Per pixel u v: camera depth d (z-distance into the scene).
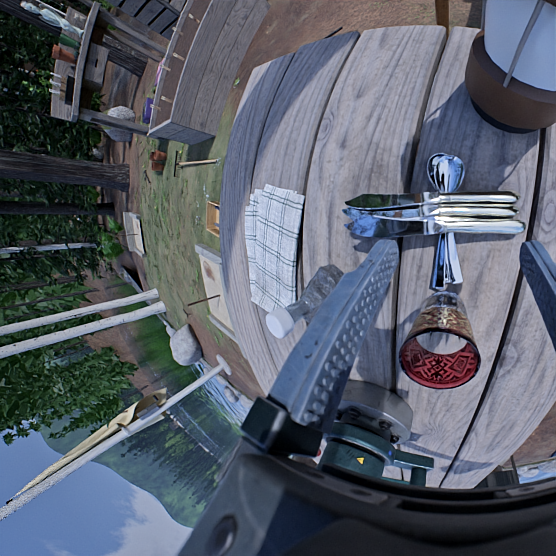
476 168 0.192
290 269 0.190
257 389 1.168
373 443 0.145
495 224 0.178
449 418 0.250
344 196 0.191
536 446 1.352
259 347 0.224
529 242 0.102
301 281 0.212
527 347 0.228
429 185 0.193
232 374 1.149
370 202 0.158
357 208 0.154
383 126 0.180
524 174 0.194
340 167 0.185
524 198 0.198
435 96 0.177
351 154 0.183
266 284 0.195
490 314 0.218
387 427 0.183
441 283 0.196
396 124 0.180
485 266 0.208
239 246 0.192
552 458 1.589
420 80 0.172
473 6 0.677
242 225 0.187
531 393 0.246
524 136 0.187
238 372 1.131
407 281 0.208
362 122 0.178
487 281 0.211
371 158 0.185
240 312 0.211
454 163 0.180
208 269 0.863
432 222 0.166
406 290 0.210
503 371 0.234
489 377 0.255
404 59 0.164
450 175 0.182
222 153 0.742
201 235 0.839
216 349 1.077
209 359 1.126
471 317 0.218
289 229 0.184
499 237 0.204
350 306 0.059
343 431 0.142
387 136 0.182
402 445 0.270
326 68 0.158
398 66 0.166
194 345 0.950
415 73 0.169
